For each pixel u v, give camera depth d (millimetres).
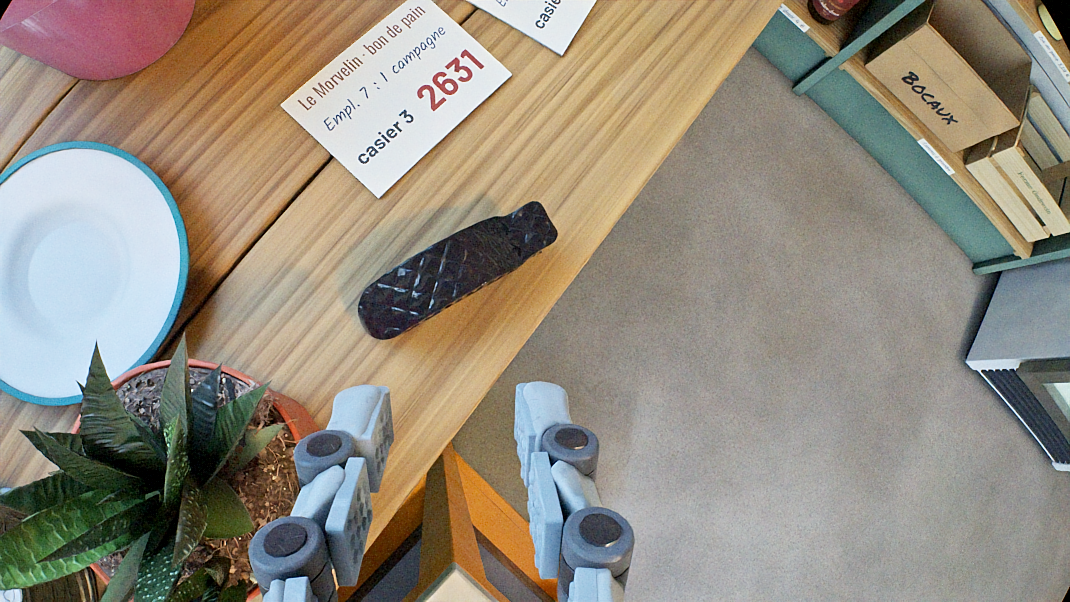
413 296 224
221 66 251
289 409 177
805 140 1368
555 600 978
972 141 1157
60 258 224
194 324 237
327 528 91
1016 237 1241
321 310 248
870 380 1326
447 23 272
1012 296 1331
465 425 1131
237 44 254
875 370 1332
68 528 121
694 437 1221
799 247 1327
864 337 1336
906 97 1188
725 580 1198
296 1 262
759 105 1353
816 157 1369
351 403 124
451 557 342
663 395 1218
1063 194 1187
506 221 240
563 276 272
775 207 1327
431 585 326
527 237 240
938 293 1401
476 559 387
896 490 1308
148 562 132
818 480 1268
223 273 243
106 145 222
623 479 1180
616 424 1191
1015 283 1347
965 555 1334
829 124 1390
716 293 1270
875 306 1353
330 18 264
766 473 1244
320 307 249
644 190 1265
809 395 1287
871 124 1320
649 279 1243
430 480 675
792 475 1256
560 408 127
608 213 280
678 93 295
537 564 102
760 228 1312
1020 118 1032
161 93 245
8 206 213
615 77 289
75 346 215
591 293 1213
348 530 93
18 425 216
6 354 207
